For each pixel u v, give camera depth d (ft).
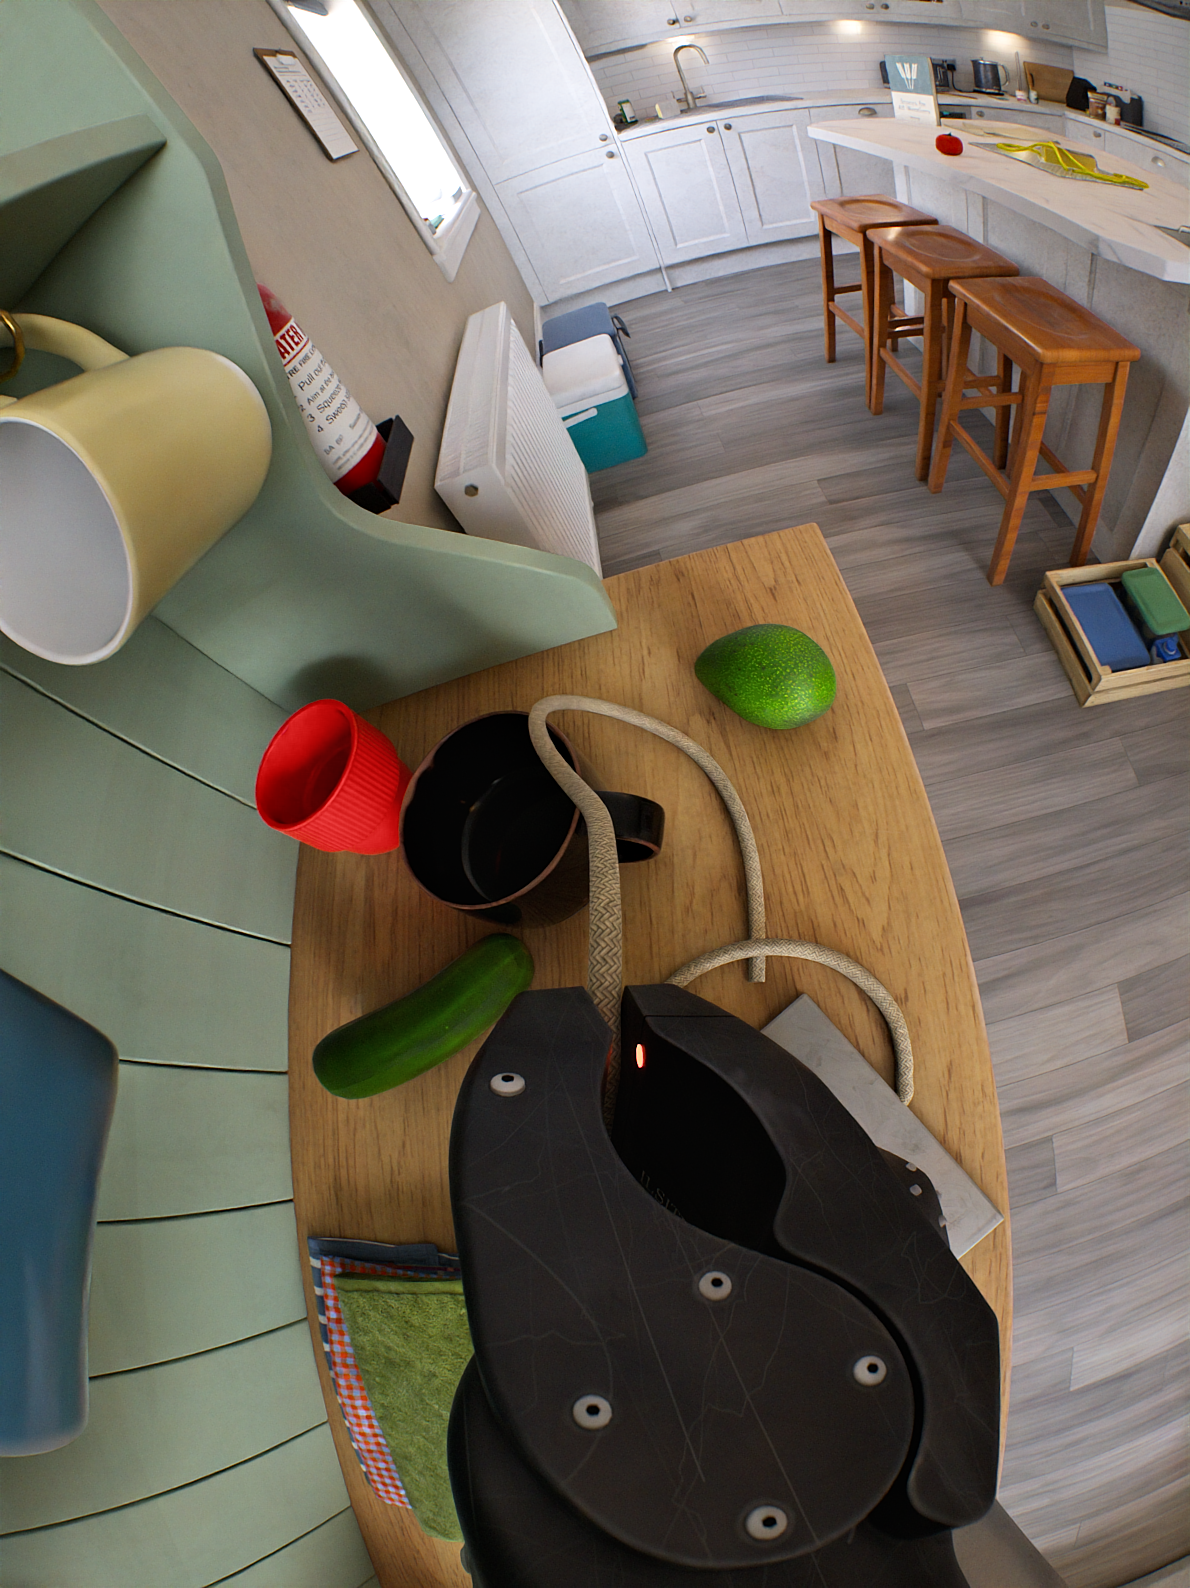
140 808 0.965
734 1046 0.350
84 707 0.863
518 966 0.974
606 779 1.185
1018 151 2.013
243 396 0.491
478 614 1.235
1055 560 3.903
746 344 6.394
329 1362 0.809
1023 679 3.680
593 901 0.506
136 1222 0.663
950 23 2.654
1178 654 2.873
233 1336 0.707
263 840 1.287
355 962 1.216
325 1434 0.729
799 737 1.082
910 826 0.948
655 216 6.494
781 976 0.929
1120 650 3.167
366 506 1.640
